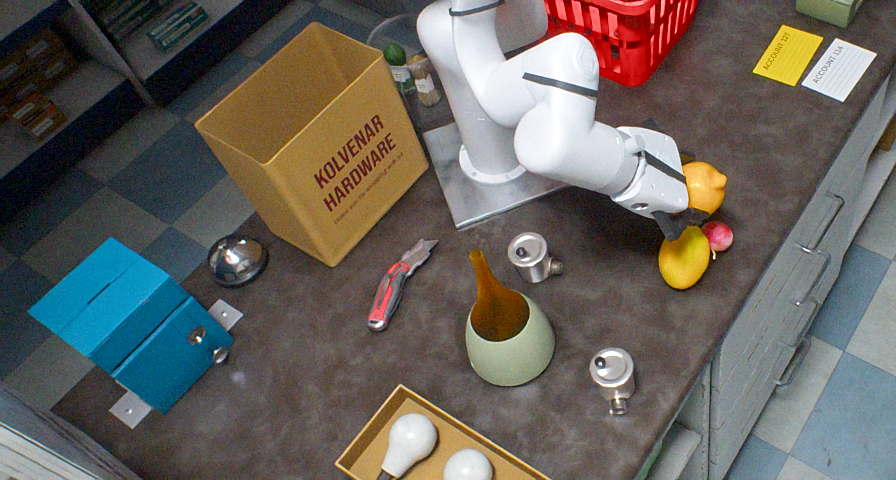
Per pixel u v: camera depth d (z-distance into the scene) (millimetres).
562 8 1570
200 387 1178
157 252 2389
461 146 1386
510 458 1060
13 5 2334
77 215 2486
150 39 2639
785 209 1283
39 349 2233
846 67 1438
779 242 1258
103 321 1044
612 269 1243
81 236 2441
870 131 1572
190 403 1165
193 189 2513
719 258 1241
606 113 1419
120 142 2643
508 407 1130
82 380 1198
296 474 1097
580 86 879
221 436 1134
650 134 1024
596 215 1300
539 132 874
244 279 1262
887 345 2075
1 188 2413
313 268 1280
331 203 1210
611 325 1190
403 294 1243
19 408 754
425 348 1189
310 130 1115
